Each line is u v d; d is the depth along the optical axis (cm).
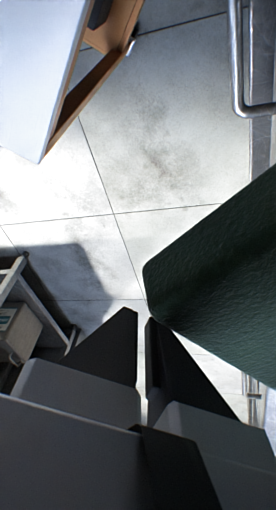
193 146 107.6
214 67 89.8
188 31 84.8
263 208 7.2
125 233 141.9
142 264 154.8
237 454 5.6
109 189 126.2
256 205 7.4
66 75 33.6
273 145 35.7
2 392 190.2
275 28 57.9
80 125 109.1
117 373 6.5
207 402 6.8
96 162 118.4
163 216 131.3
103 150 114.4
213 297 7.8
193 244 8.2
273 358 10.3
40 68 32.7
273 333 9.3
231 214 7.8
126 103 101.2
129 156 114.4
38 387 5.2
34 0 28.6
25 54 32.0
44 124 37.1
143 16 84.1
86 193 129.6
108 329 7.9
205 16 81.9
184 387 7.0
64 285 178.6
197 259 7.8
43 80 33.5
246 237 7.1
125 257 153.2
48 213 141.2
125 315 9.0
